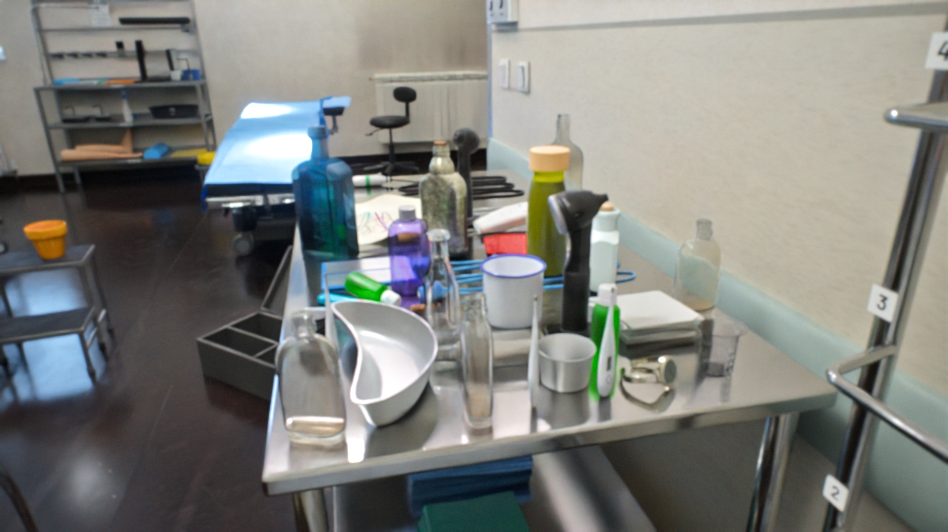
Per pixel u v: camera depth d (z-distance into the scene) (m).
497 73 2.063
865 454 0.507
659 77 1.066
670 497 1.174
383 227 1.252
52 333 2.330
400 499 1.127
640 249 1.148
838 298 0.726
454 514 1.014
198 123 5.869
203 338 2.367
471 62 6.213
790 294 0.803
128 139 5.607
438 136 6.279
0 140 5.566
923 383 0.627
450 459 0.579
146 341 2.679
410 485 1.162
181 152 5.718
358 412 0.635
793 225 0.786
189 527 1.644
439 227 1.056
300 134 3.516
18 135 5.583
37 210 4.865
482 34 6.141
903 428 0.375
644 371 0.700
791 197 0.785
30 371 2.453
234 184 2.784
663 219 1.099
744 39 0.843
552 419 0.616
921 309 0.622
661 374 0.649
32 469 1.883
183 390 2.294
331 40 5.864
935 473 0.599
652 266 1.014
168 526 1.649
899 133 0.627
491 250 1.095
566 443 0.602
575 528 1.052
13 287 3.315
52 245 2.487
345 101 4.244
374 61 6.012
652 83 1.091
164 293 3.190
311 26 5.784
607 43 1.248
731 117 0.886
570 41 1.432
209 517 1.677
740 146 0.873
